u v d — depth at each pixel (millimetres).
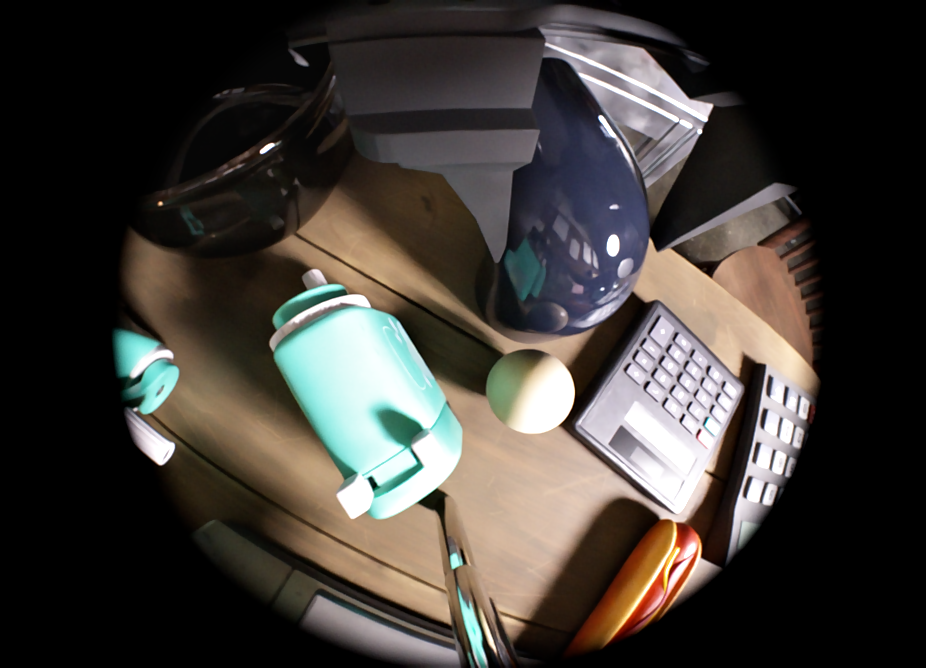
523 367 143
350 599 142
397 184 205
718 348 225
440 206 207
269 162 117
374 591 159
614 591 163
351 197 198
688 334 204
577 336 207
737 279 648
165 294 168
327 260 189
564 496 187
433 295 196
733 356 226
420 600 162
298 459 167
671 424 191
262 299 178
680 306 225
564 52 259
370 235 196
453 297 198
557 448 191
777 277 678
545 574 176
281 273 183
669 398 192
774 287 671
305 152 129
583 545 183
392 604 159
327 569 158
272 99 191
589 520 186
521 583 173
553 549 180
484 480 181
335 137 141
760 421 204
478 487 180
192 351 166
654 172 369
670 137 312
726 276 636
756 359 230
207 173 100
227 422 163
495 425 188
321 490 166
